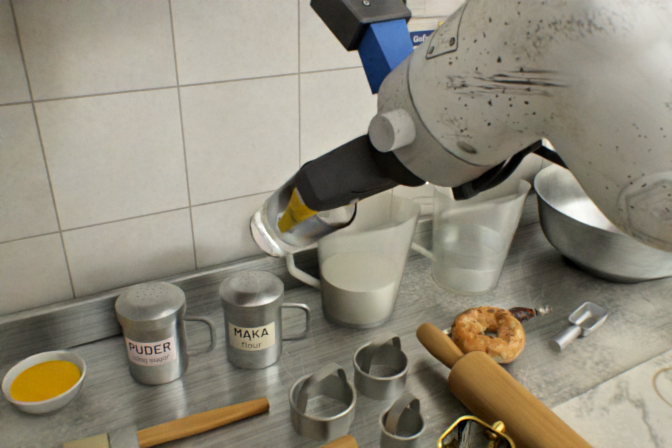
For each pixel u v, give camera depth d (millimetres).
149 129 707
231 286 706
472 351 746
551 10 239
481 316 786
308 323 745
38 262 712
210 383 714
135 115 692
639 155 254
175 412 673
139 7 646
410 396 617
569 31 238
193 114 724
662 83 240
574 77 249
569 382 731
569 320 808
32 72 625
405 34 359
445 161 315
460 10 288
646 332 820
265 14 713
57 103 649
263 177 804
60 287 738
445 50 287
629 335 813
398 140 306
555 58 247
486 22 264
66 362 698
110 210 726
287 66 754
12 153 649
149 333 673
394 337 719
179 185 754
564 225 875
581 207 1052
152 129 708
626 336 811
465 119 290
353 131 840
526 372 745
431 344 730
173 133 722
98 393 695
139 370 699
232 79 728
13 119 636
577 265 928
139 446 617
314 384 628
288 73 758
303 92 779
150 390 701
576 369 752
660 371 728
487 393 641
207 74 711
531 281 922
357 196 363
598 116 254
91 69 650
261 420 666
